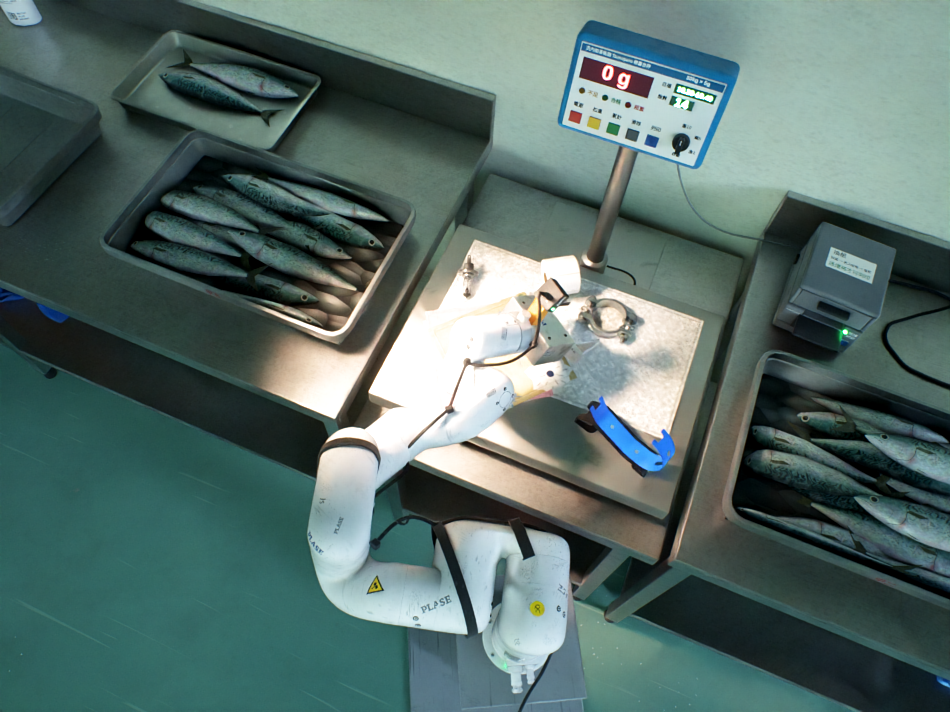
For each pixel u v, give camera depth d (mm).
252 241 1449
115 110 1687
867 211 1448
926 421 1324
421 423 1110
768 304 1482
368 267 1475
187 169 1579
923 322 1473
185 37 1767
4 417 2213
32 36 1803
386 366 1385
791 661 1758
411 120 1700
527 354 1259
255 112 1684
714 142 1458
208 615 1956
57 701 1843
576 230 1680
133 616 1948
